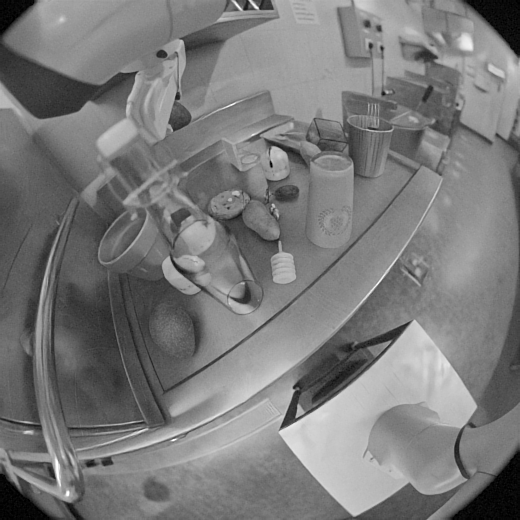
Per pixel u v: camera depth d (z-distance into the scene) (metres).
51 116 0.052
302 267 0.310
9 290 0.098
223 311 0.305
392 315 0.889
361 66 0.696
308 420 0.284
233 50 0.426
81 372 0.151
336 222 0.264
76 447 0.109
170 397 0.227
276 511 0.350
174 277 0.289
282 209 0.393
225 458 0.662
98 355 0.203
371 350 0.831
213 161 0.590
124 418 0.154
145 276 0.344
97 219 0.473
